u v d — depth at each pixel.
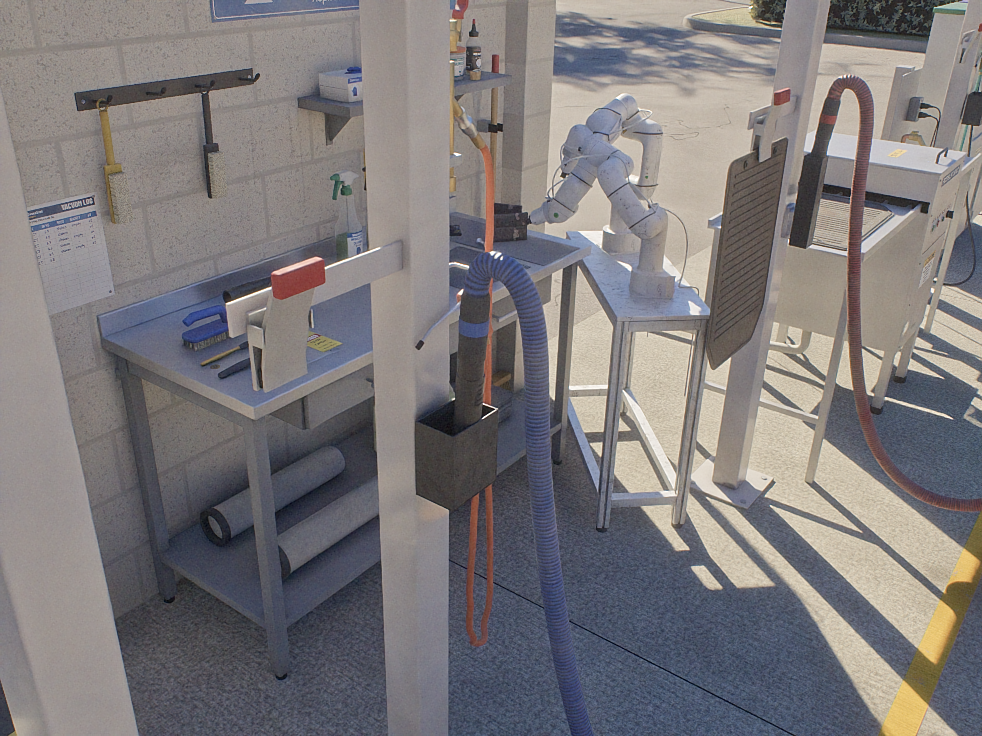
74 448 0.741
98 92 2.220
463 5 1.471
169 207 2.481
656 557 3.067
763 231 2.819
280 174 2.761
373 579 2.935
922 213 3.579
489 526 2.050
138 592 2.784
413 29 1.331
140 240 2.438
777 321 4.106
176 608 2.794
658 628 2.762
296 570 2.659
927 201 3.553
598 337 4.649
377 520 2.885
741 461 3.362
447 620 1.920
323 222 2.964
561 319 3.295
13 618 0.750
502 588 2.909
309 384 2.221
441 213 1.508
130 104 2.303
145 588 2.802
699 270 5.561
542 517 1.584
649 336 4.674
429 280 1.534
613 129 3.031
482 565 3.009
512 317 2.955
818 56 2.770
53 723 0.804
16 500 0.713
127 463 2.613
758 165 2.622
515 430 3.404
